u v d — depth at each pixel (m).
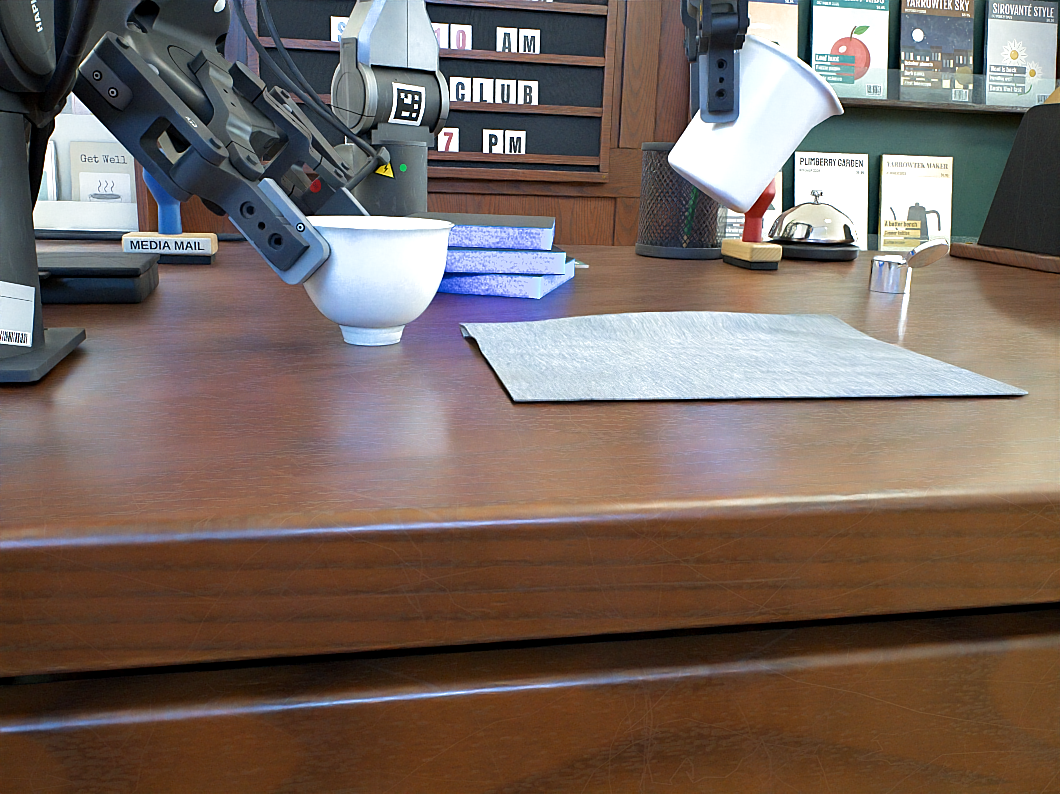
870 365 0.377
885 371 0.366
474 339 0.411
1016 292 0.653
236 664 0.504
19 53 0.293
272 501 0.211
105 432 0.258
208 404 0.290
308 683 0.218
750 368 0.363
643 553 0.220
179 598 0.200
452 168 2.200
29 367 0.303
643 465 0.246
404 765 0.222
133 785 0.209
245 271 0.619
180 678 0.219
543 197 2.307
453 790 0.226
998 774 0.260
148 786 0.210
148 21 0.368
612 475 0.237
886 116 2.405
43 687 0.213
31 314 0.325
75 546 0.193
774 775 0.245
